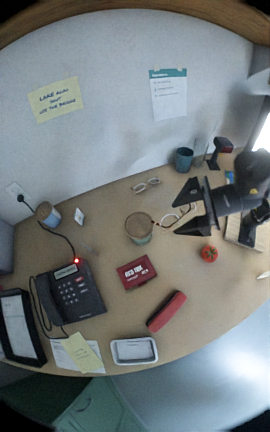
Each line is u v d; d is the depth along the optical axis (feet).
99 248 1.541
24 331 0.962
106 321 1.130
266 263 1.210
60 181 1.666
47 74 0.622
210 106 1.420
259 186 0.487
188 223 0.873
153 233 1.581
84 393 0.872
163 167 2.094
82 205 1.868
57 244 1.600
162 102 1.248
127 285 1.276
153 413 1.086
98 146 1.492
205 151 2.185
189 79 1.052
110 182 2.029
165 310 1.016
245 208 0.714
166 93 1.160
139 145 1.692
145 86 1.054
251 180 0.485
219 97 1.305
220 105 1.423
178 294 1.111
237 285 1.167
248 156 0.515
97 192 1.957
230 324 0.963
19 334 0.922
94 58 0.670
